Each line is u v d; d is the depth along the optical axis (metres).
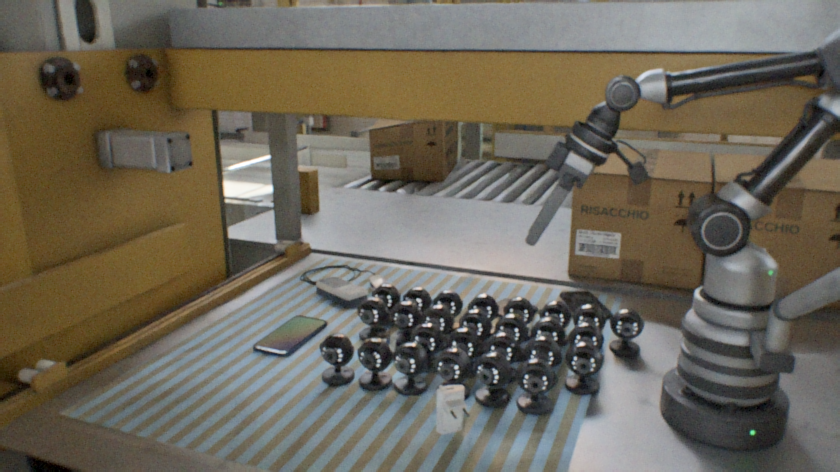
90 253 1.278
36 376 1.059
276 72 1.315
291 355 1.228
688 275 1.525
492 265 1.693
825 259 1.407
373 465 0.916
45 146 1.165
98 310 1.242
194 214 1.537
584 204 1.566
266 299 1.487
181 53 1.385
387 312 1.276
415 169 2.662
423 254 1.778
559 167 0.968
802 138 0.881
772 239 1.434
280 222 1.885
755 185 0.912
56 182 1.193
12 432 1.002
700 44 1.024
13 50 1.191
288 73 1.306
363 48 1.229
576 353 1.082
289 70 1.303
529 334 1.287
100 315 1.317
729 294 0.936
